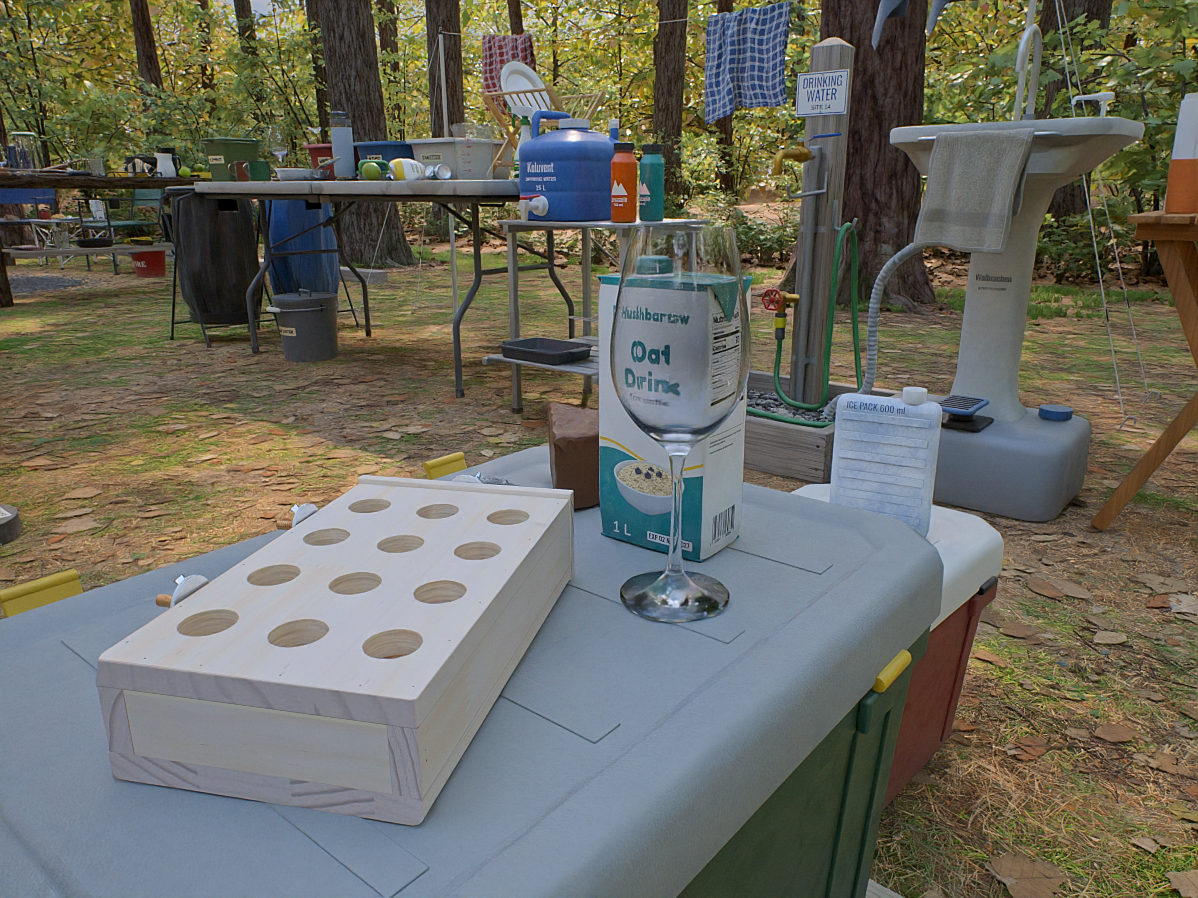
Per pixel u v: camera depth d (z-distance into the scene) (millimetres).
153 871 333
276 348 4021
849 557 608
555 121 3012
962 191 1788
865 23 4942
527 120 2851
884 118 5057
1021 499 1913
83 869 335
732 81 3481
